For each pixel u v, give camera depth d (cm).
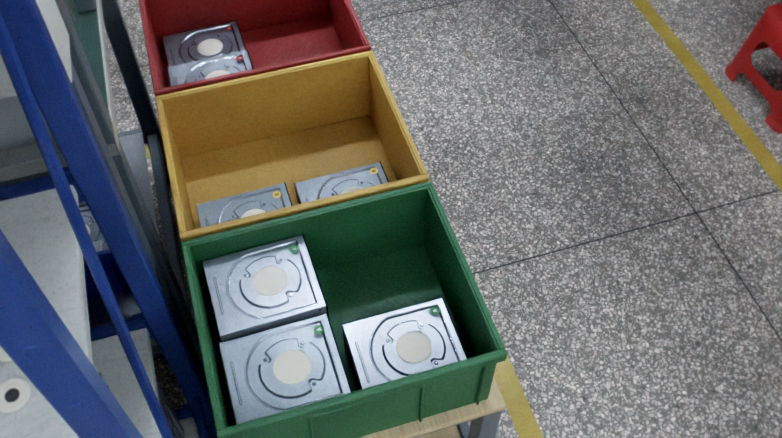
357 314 133.7
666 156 212.2
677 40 241.2
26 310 51.8
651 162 210.9
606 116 221.3
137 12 249.7
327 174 152.6
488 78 230.6
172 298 136.6
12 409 76.7
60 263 87.7
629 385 171.5
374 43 240.0
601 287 186.9
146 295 116.9
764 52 238.4
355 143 157.5
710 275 188.9
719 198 203.4
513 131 217.7
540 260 191.6
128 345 91.7
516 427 165.6
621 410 167.9
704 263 191.0
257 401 110.8
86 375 61.5
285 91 149.9
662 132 217.6
